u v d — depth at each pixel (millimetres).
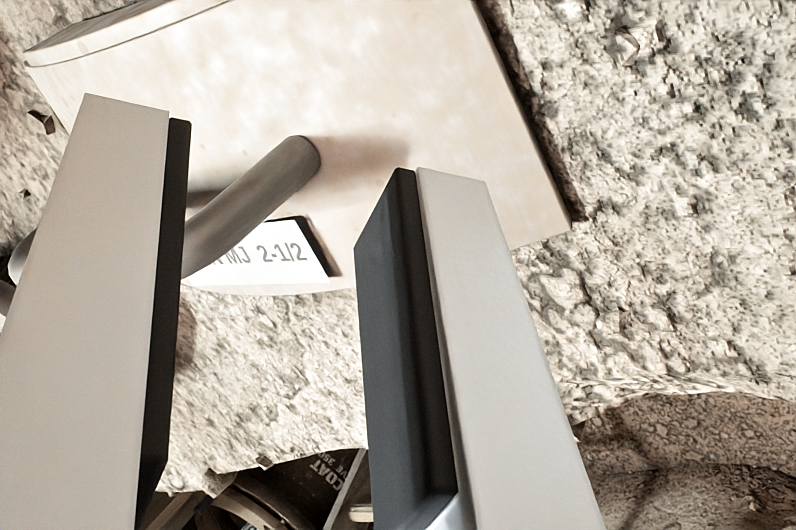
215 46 185
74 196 71
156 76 198
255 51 182
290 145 188
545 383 76
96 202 72
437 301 79
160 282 70
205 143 203
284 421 315
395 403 78
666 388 212
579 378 216
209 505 1882
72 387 61
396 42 173
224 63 186
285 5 174
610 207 183
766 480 1590
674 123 164
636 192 177
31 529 54
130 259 69
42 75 235
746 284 177
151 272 69
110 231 71
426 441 71
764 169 160
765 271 173
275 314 276
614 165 176
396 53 174
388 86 178
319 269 206
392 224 86
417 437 72
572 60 168
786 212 163
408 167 186
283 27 177
